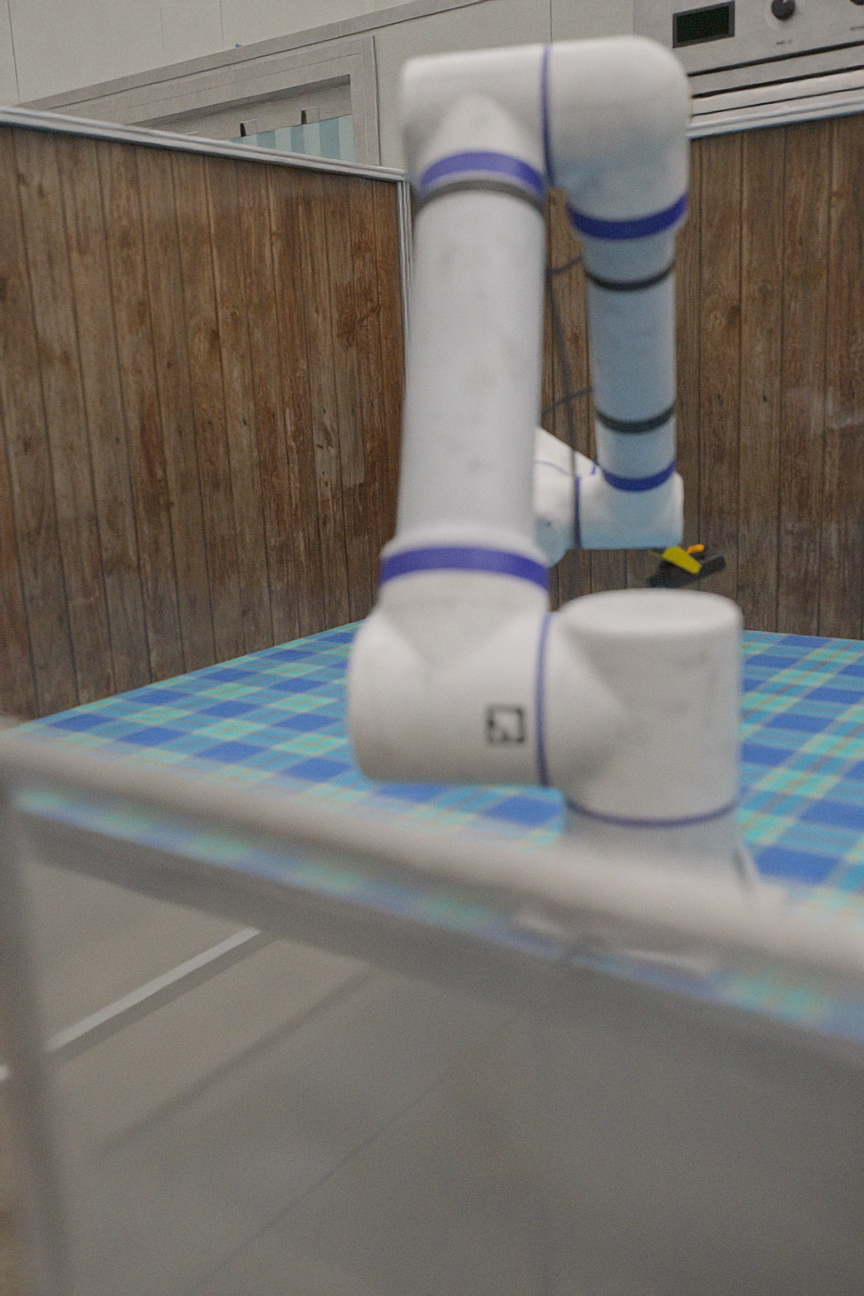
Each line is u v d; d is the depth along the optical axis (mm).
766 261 2131
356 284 2441
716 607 1063
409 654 1078
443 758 1074
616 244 1291
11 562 1852
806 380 2135
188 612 2158
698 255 2199
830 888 1192
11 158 1785
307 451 2371
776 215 2104
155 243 2017
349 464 2478
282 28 5697
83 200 1894
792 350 2138
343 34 3613
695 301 2220
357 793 1519
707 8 2183
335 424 2431
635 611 1062
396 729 1070
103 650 2012
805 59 2128
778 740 1647
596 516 1644
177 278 2063
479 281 1159
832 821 1359
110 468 1987
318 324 2361
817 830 1336
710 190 2161
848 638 2189
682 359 2258
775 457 2196
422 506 1126
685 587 2352
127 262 1975
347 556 2502
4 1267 1786
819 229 2068
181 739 1779
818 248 2076
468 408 1131
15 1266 1787
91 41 4854
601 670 1031
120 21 4957
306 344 2339
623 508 1617
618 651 1018
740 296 2170
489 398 1135
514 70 1201
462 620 1072
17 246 1808
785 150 2073
